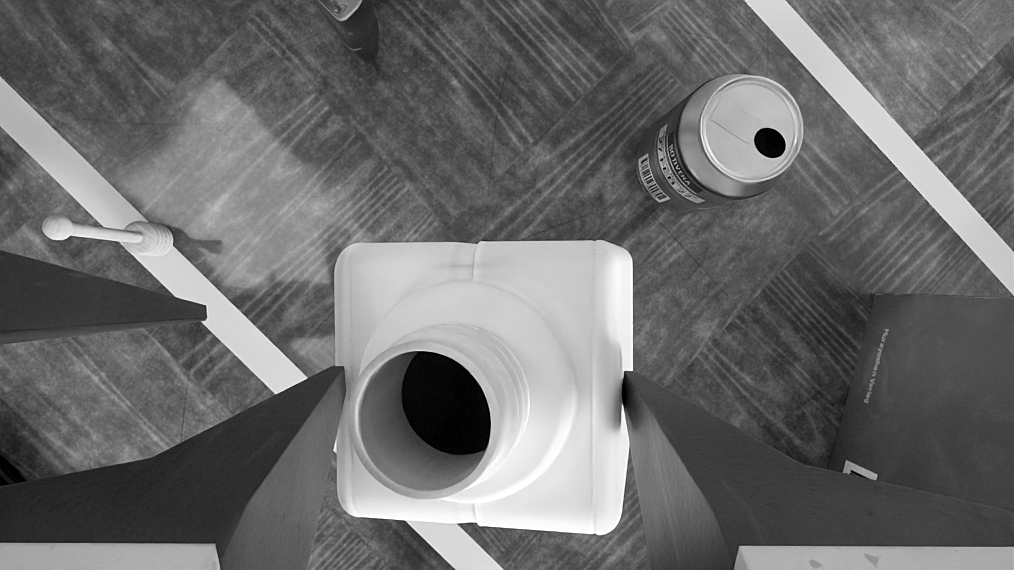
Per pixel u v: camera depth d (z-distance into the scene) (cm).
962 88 47.5
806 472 9.1
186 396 42.8
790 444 46.3
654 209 45.5
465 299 12.4
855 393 45.8
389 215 43.9
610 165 45.2
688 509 9.0
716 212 45.9
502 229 44.6
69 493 8.0
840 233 46.6
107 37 42.4
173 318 12.3
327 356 43.6
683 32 45.7
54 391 42.1
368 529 43.8
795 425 46.3
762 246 46.2
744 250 46.0
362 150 43.8
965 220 47.4
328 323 43.6
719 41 45.9
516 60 44.7
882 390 43.2
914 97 47.1
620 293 12.8
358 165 43.8
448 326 11.5
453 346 10.5
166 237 41.9
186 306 12.4
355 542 43.7
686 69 45.7
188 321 12.9
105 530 7.4
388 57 44.0
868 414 43.9
